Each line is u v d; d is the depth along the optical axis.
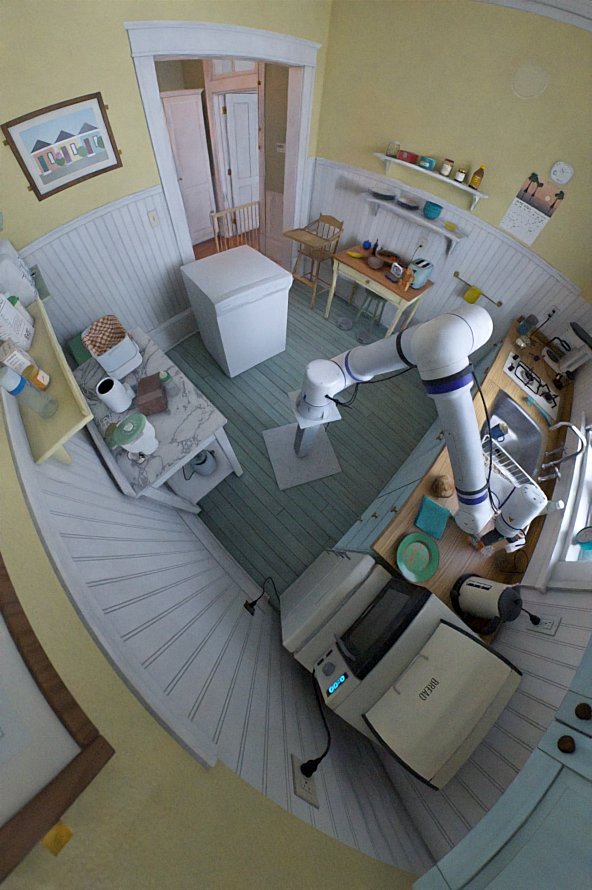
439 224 1.373
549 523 0.787
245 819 0.163
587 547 0.569
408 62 0.637
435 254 1.666
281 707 0.521
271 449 1.929
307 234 2.023
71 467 0.629
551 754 0.146
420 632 0.551
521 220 1.018
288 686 0.668
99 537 0.526
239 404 2.089
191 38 0.456
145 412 1.000
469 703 0.353
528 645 0.512
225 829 0.136
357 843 0.176
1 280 0.608
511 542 0.672
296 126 1.300
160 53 0.466
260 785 0.237
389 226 1.760
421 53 0.550
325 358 2.337
